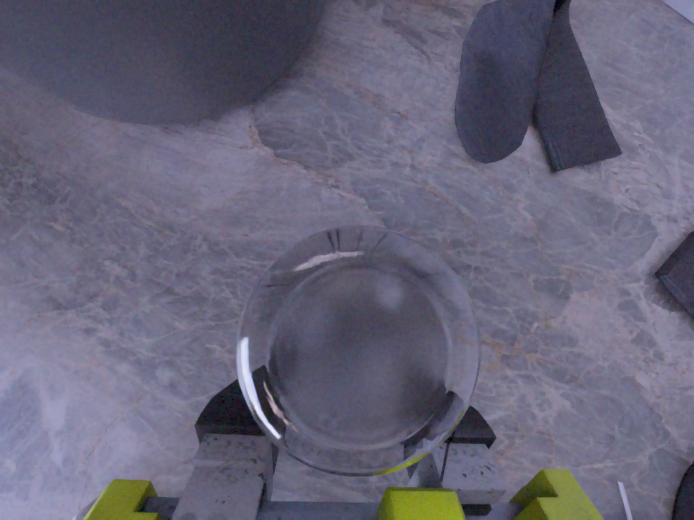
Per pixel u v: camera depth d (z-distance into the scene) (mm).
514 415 168
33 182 169
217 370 163
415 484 95
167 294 166
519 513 81
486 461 84
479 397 168
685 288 173
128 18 91
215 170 175
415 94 187
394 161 181
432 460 84
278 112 181
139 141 175
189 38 107
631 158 190
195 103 144
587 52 197
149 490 78
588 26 200
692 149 193
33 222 167
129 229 169
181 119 155
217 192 174
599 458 167
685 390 174
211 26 107
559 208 183
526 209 182
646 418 171
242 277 169
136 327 163
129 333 162
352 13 192
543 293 176
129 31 95
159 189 172
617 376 173
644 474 167
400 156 182
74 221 168
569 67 185
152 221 170
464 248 177
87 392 158
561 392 170
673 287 174
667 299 180
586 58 197
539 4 154
